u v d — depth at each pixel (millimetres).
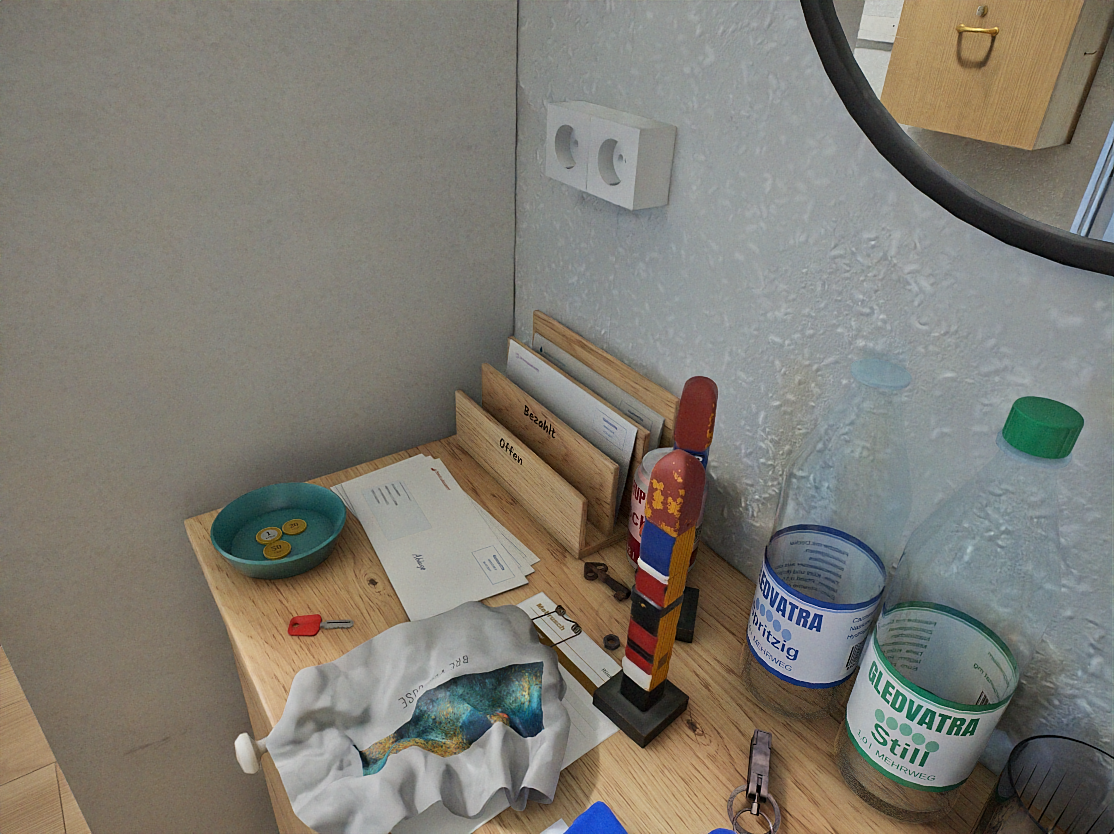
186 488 791
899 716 472
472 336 919
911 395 524
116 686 848
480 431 821
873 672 486
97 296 663
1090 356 425
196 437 773
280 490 752
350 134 727
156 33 604
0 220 599
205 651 897
